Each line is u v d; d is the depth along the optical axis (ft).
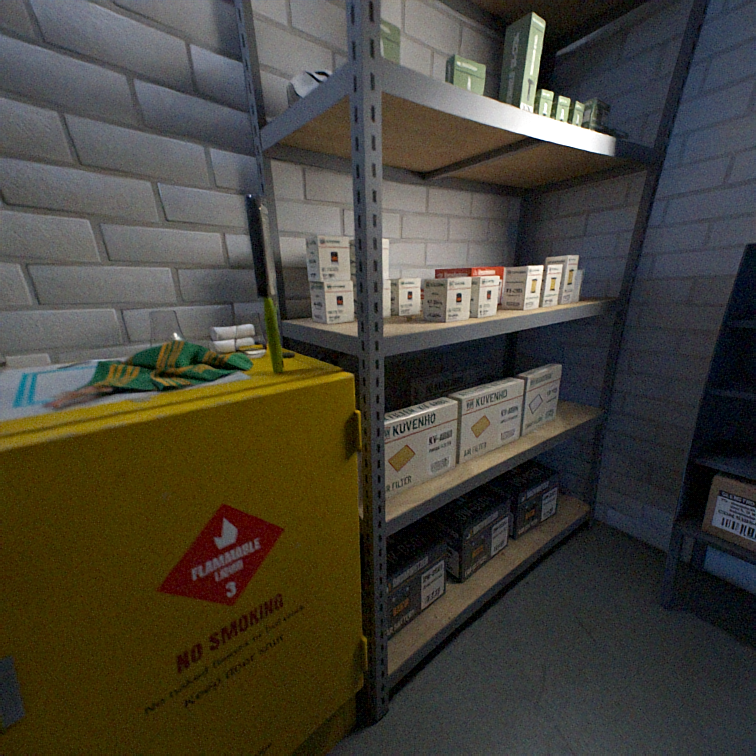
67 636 1.744
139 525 1.798
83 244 2.675
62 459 1.578
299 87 2.734
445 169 4.010
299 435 2.206
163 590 1.934
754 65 3.946
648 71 4.478
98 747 1.939
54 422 1.660
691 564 4.884
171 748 2.166
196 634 2.097
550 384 4.524
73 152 2.586
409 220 4.285
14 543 1.562
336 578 2.643
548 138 3.073
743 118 4.020
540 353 5.867
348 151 3.445
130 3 2.631
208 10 2.865
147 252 2.880
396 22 3.724
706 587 4.679
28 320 2.603
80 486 1.633
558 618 4.200
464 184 4.638
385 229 4.112
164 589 1.935
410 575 3.604
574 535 5.405
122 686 1.933
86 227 2.668
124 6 2.618
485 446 3.916
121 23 2.619
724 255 4.217
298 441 2.211
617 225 4.847
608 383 5.027
